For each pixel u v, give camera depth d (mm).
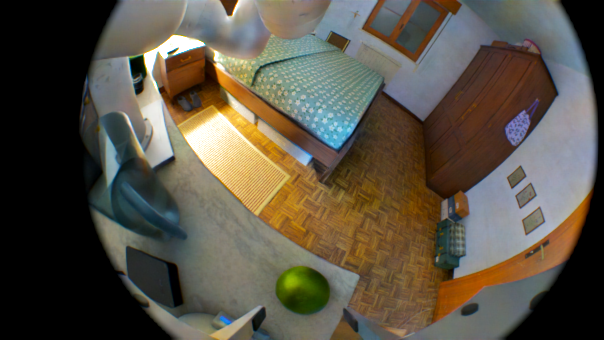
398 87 3171
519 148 1075
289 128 1154
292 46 1512
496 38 1675
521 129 935
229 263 146
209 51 1141
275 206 1028
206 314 60
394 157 2035
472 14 1699
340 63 1788
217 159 1014
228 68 1063
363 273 912
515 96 911
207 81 1452
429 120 2937
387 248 1132
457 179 1666
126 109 85
